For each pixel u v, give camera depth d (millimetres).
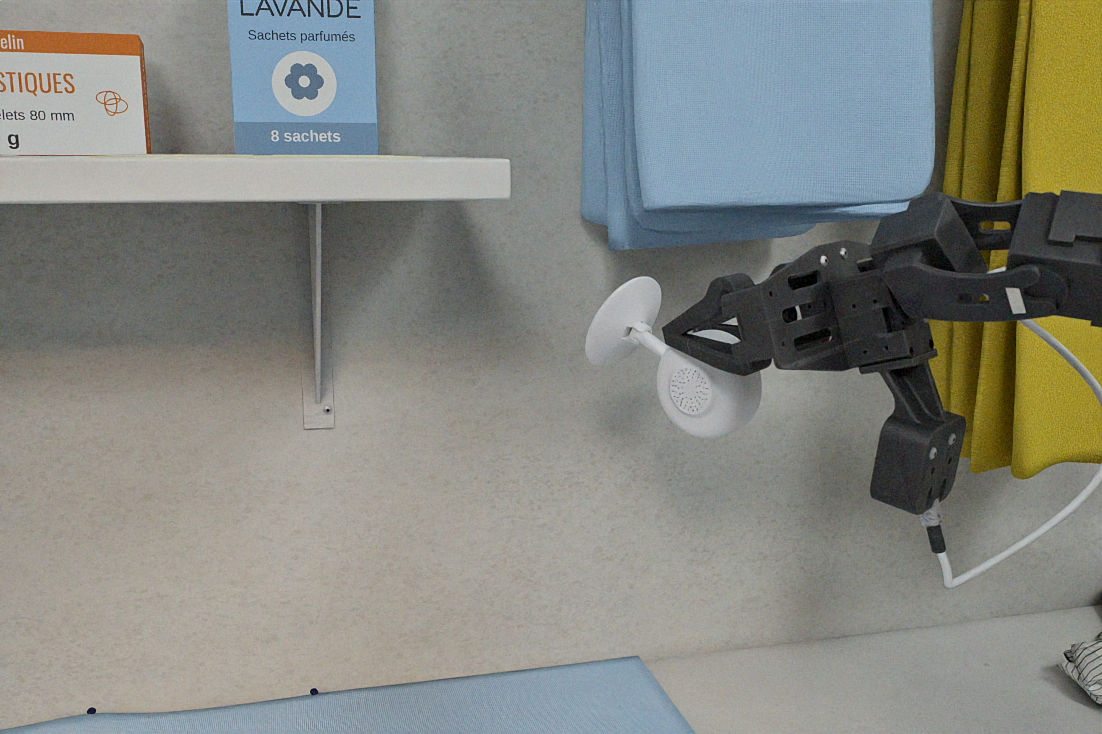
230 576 815
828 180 675
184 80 733
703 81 637
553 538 878
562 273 832
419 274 803
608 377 860
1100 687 839
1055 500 1003
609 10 712
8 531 767
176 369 773
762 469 915
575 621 900
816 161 672
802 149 670
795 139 669
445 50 774
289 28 679
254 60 680
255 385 790
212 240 760
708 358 567
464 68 780
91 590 791
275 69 683
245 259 769
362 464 823
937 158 895
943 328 858
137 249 749
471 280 815
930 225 475
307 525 823
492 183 552
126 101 652
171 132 738
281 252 774
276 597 828
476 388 834
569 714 825
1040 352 755
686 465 895
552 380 849
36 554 775
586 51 758
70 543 780
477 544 862
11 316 737
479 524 859
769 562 937
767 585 941
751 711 835
